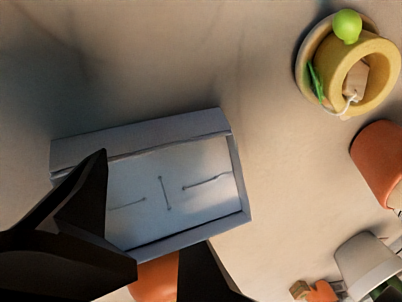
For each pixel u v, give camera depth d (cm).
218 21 11.0
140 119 12.5
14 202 11.3
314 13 13.2
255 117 17.0
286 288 51.2
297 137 20.9
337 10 13.7
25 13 7.1
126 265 5.9
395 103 24.2
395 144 22.2
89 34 8.6
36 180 11.3
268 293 47.6
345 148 25.8
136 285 17.6
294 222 32.0
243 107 15.8
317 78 14.5
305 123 20.2
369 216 44.9
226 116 15.6
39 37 7.7
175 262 19.0
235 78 13.9
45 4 7.2
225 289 14.9
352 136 24.8
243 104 15.7
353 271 45.7
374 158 23.0
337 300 57.7
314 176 26.7
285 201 27.4
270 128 18.6
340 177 29.7
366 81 16.1
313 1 12.6
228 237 26.4
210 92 13.7
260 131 18.3
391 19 16.1
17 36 7.4
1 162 9.7
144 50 10.2
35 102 9.1
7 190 10.7
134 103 11.7
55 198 8.1
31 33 7.5
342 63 12.8
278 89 16.2
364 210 41.5
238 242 28.3
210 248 15.8
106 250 5.5
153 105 12.4
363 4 14.2
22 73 8.2
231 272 32.9
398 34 17.5
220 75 13.3
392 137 22.7
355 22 11.3
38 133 9.9
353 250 46.9
